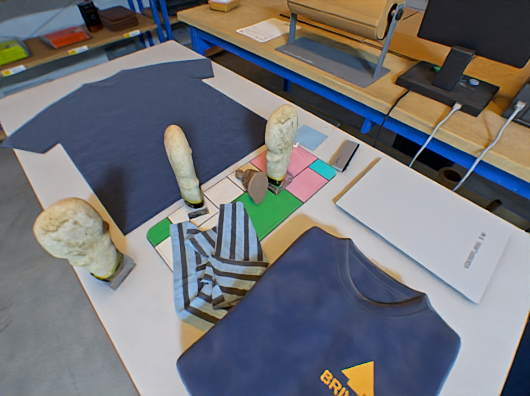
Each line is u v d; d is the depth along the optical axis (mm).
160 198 605
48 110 835
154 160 685
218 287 444
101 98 878
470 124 626
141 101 863
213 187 628
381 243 536
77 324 1168
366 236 547
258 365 358
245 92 902
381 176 633
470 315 447
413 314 402
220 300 441
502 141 586
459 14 595
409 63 828
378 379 347
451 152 662
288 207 591
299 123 790
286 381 350
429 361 359
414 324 392
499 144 580
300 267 449
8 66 1698
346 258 463
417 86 703
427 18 647
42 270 1328
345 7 662
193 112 821
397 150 1559
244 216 565
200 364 355
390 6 622
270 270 441
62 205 342
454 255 502
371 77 759
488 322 440
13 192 1658
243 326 388
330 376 351
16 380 1033
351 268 454
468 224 546
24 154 709
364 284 437
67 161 691
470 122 631
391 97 700
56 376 1044
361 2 632
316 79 800
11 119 813
